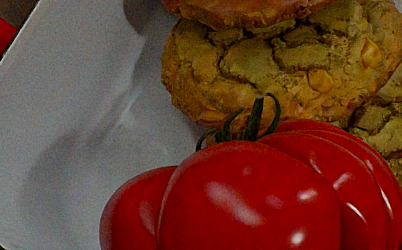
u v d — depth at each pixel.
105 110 0.419
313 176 0.293
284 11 0.367
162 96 0.423
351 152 0.310
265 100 0.375
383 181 0.317
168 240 0.292
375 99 0.396
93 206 0.405
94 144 0.415
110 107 0.420
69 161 0.408
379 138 0.387
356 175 0.301
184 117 0.418
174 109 0.420
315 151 0.304
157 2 0.433
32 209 0.378
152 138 0.415
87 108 0.411
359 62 0.377
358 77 0.376
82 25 0.396
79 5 0.392
